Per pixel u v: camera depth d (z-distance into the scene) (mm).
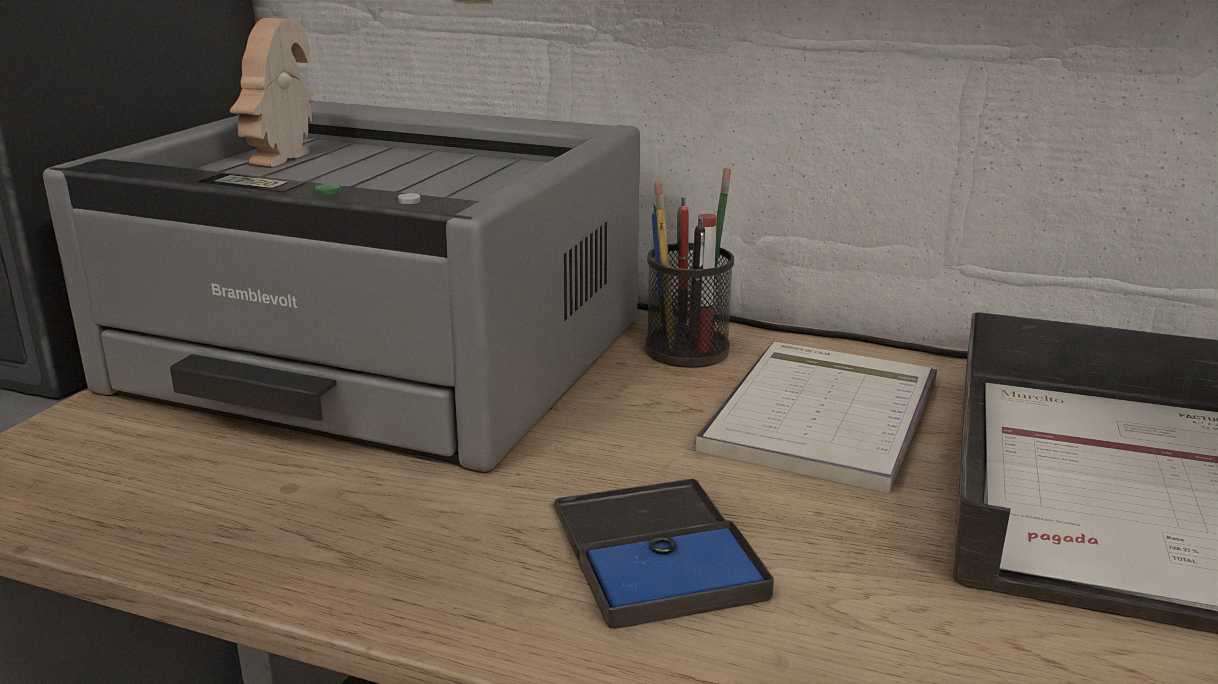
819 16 981
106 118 1014
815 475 811
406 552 717
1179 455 833
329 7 1156
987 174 981
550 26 1075
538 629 644
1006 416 893
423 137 1049
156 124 1075
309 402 808
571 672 609
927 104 977
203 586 681
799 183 1046
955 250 1015
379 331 794
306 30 1178
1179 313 966
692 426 889
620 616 641
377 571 697
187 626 677
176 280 847
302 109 1016
